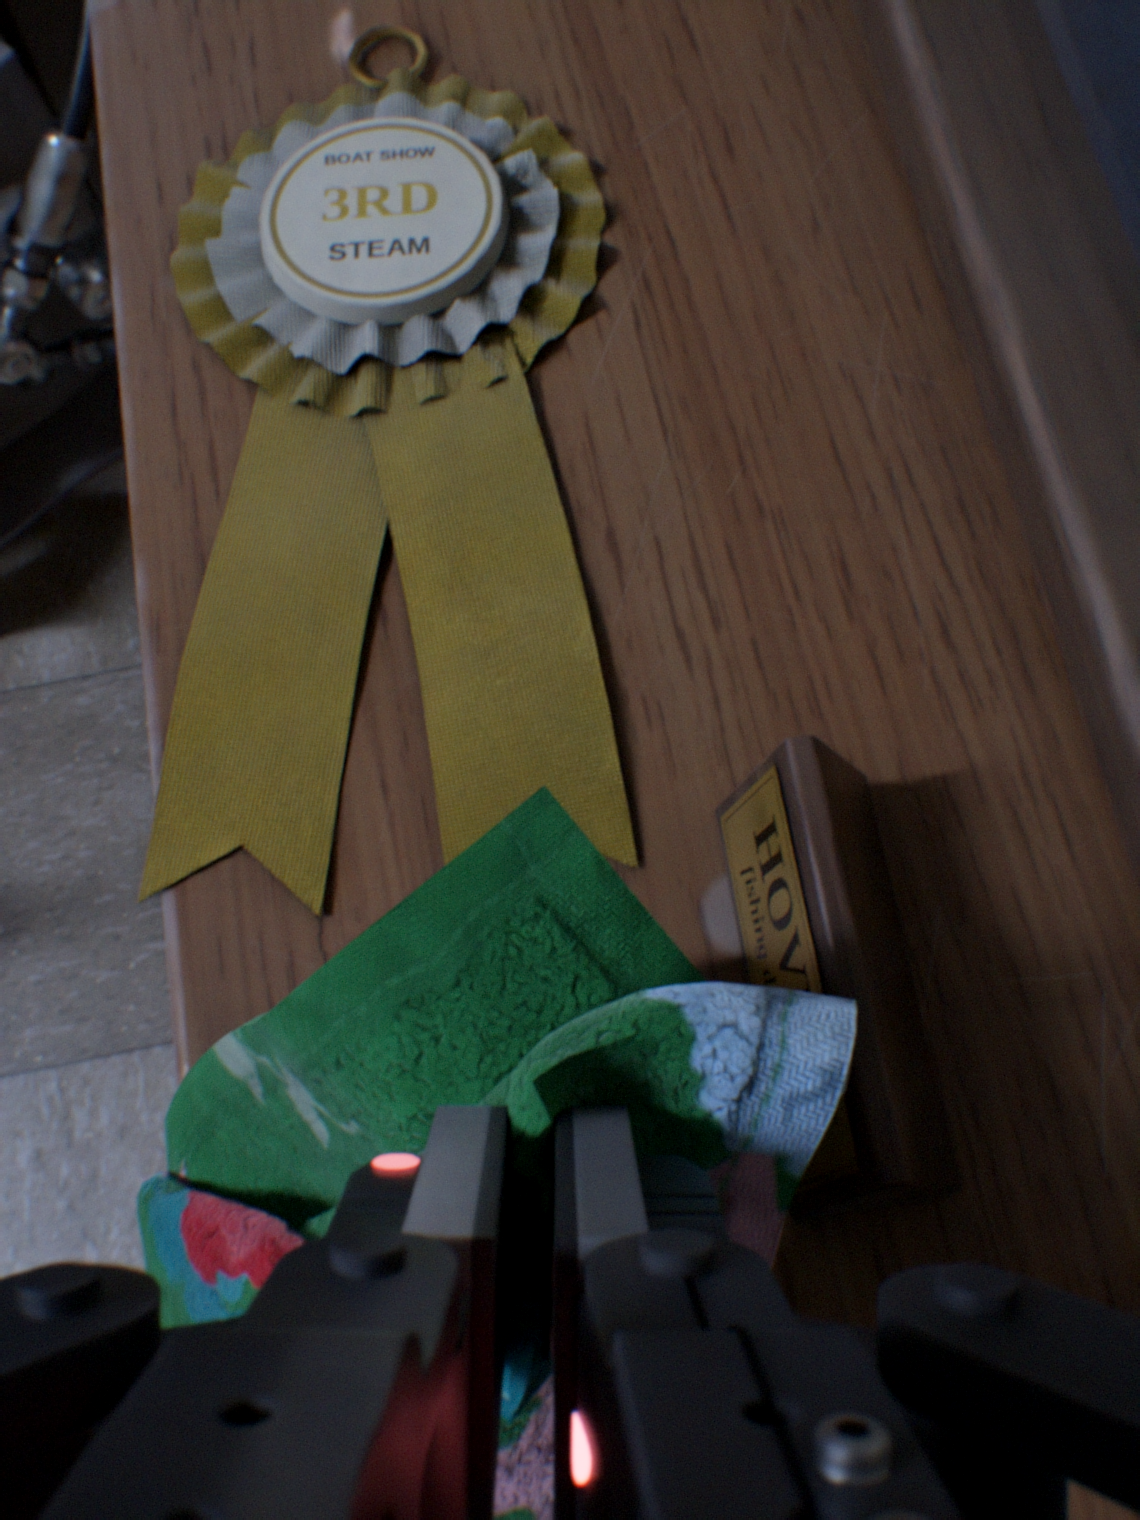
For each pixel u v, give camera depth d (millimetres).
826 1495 60
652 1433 65
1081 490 231
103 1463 62
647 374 271
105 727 1146
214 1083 206
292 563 257
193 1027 227
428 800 240
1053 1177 211
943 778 236
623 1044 135
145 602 258
